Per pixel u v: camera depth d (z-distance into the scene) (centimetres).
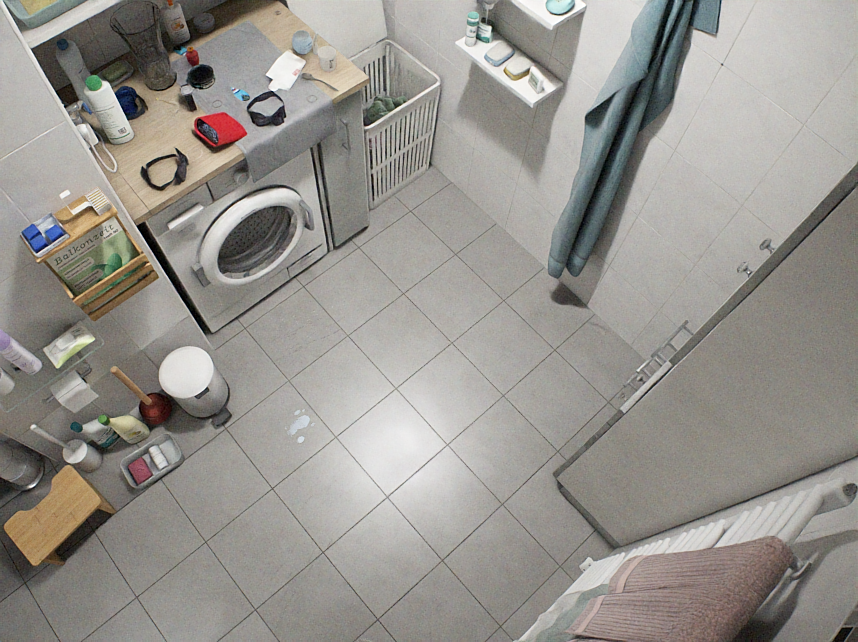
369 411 247.7
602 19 173.4
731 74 152.7
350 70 204.8
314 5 226.5
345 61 206.5
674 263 212.8
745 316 106.3
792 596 82.4
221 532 225.0
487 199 283.1
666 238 208.5
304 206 226.6
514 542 228.1
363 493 233.7
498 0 192.7
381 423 245.8
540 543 228.3
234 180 198.8
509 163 252.9
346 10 237.4
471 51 205.5
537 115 221.4
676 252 208.8
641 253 223.3
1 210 140.0
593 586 155.3
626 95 170.7
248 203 208.6
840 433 104.0
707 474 146.9
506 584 221.6
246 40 209.3
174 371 221.2
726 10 142.9
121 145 187.6
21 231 148.3
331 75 203.4
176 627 209.9
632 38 157.6
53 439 205.3
